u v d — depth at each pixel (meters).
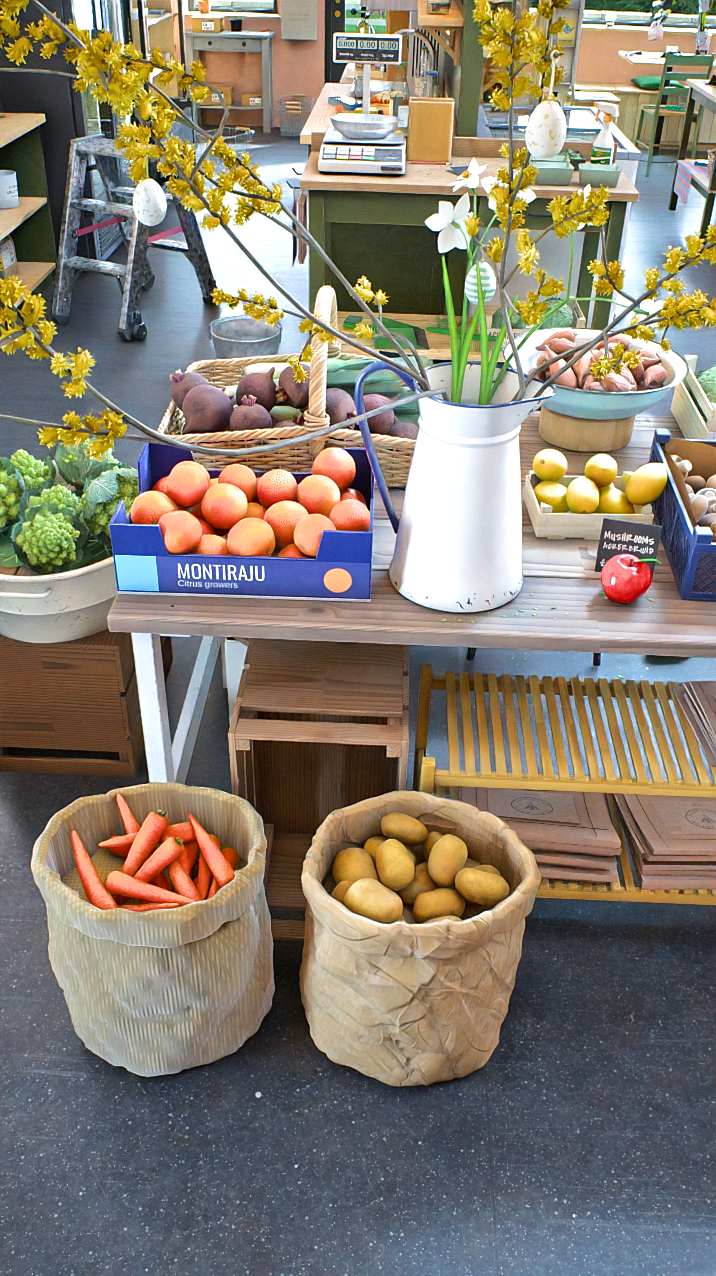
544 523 1.825
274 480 1.749
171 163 1.235
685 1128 1.747
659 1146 1.720
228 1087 1.789
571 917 2.111
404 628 1.608
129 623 1.618
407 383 1.549
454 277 4.452
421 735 2.083
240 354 4.057
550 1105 1.776
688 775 1.789
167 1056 1.739
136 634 1.671
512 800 2.047
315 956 1.685
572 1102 1.782
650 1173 1.683
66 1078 1.794
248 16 8.889
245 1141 1.711
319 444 1.899
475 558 1.599
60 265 4.785
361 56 3.838
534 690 1.972
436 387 1.606
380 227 4.401
